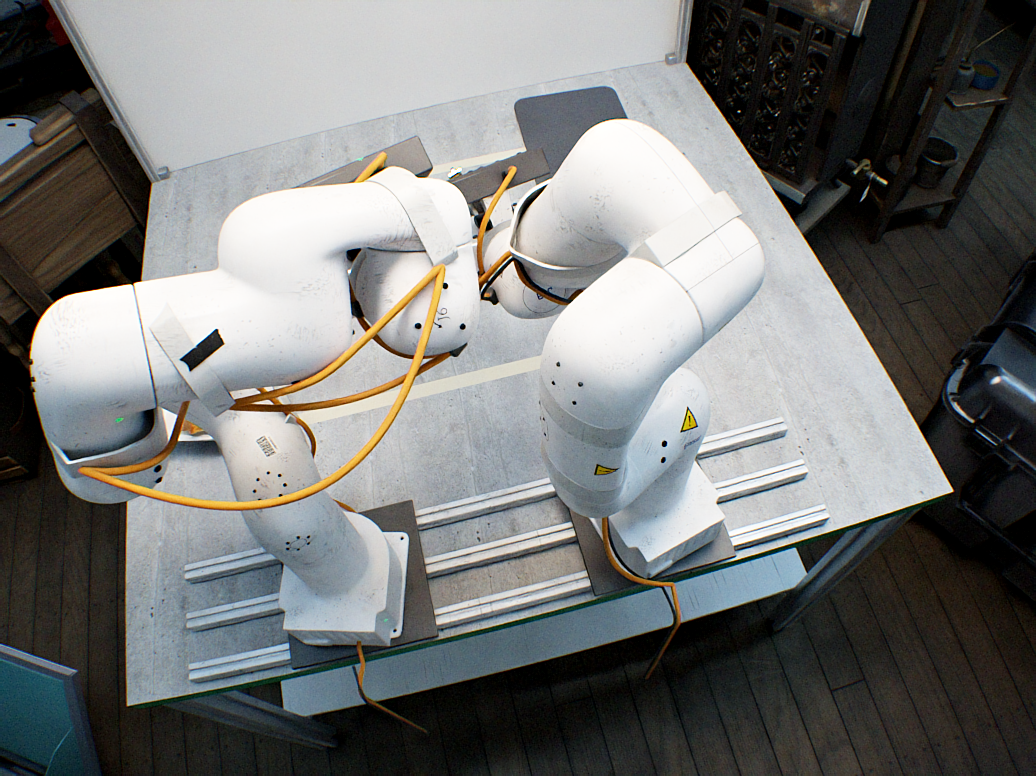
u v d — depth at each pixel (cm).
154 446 45.4
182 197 128.9
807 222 168.2
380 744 149.2
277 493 61.0
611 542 73.8
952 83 170.1
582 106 132.6
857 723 143.5
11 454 179.9
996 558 147.6
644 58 138.3
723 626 157.4
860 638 153.0
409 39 123.5
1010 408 116.9
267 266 41.7
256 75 121.6
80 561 176.2
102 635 165.3
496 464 95.2
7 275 128.4
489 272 61.1
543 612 84.4
